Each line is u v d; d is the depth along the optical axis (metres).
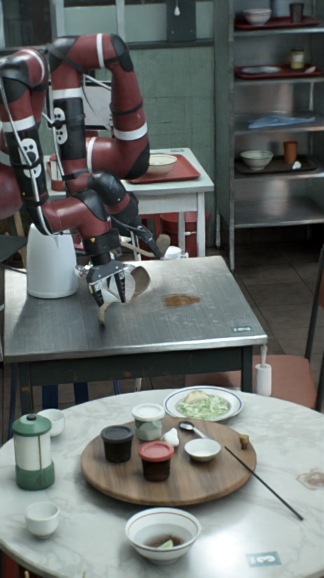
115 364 3.162
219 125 5.956
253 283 5.769
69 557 2.151
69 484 2.407
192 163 5.041
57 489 2.390
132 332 3.196
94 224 3.207
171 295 3.467
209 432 2.506
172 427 2.534
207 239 6.321
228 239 6.335
